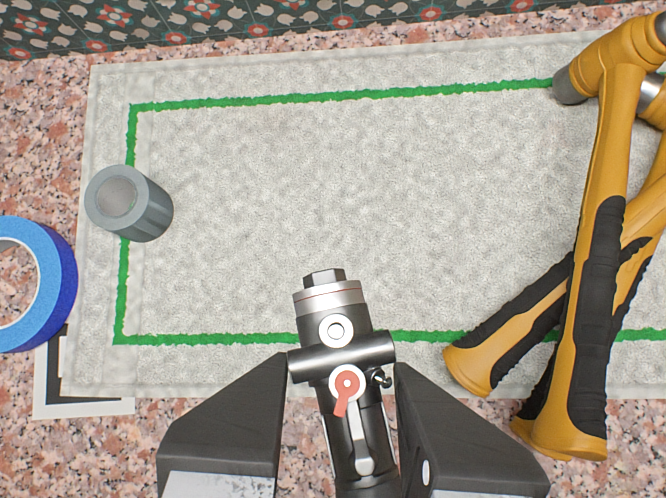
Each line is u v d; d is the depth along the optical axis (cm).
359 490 15.2
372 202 44.4
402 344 41.9
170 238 45.8
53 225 47.8
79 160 48.8
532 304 37.2
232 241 45.2
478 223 43.0
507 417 40.4
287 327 43.2
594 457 30.3
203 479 11.1
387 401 41.7
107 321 45.1
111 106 49.0
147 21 46.1
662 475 38.5
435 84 45.7
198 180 46.6
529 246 42.2
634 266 38.0
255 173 46.1
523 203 42.9
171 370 43.7
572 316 33.0
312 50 48.1
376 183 44.7
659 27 34.4
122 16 45.3
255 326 43.6
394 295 42.7
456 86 45.5
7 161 49.6
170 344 44.1
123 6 44.0
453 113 45.0
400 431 15.2
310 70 47.3
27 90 50.8
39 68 51.1
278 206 45.3
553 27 45.9
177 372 43.6
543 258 41.9
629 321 40.3
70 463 43.6
